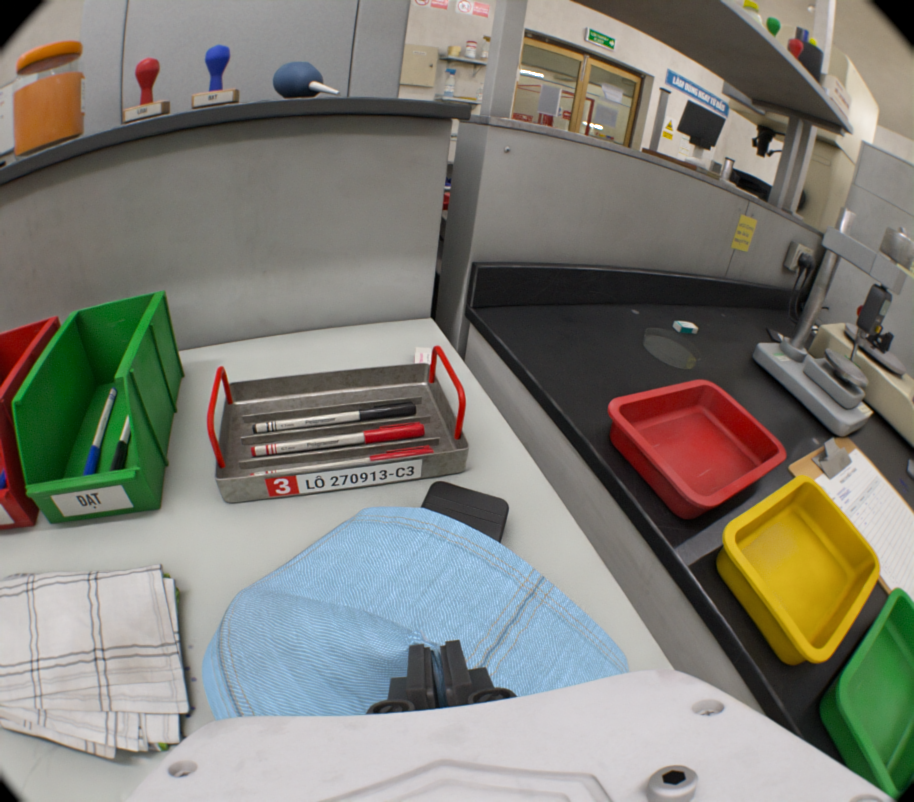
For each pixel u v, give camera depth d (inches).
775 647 8.24
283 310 18.84
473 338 22.49
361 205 17.18
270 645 5.91
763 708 7.59
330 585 9.40
